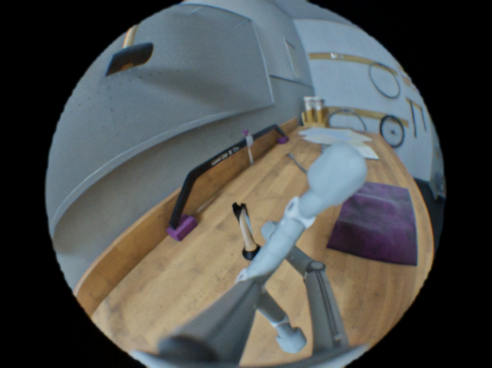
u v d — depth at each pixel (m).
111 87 0.157
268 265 0.080
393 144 1.426
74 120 0.105
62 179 0.108
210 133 0.427
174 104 0.297
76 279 0.109
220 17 0.289
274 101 0.698
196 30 0.254
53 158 0.068
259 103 0.593
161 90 0.259
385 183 0.316
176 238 0.299
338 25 0.754
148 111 0.250
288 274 0.206
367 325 0.088
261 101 0.604
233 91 0.452
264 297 0.085
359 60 1.084
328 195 0.064
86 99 0.113
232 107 0.462
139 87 0.213
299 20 1.068
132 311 0.158
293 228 0.079
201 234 0.316
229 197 0.417
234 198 0.409
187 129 0.339
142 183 0.284
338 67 1.386
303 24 1.108
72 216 0.141
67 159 0.115
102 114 0.164
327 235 0.247
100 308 0.130
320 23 0.932
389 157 0.433
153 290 0.205
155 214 0.297
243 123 0.549
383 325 0.064
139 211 0.283
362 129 1.717
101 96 0.145
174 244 0.302
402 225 0.189
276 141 0.751
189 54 0.294
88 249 0.170
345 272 0.178
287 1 0.462
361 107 1.550
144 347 0.094
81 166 0.150
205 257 0.263
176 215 0.307
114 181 0.229
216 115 0.407
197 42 0.280
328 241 0.233
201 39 0.285
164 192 0.334
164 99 0.272
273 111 0.742
